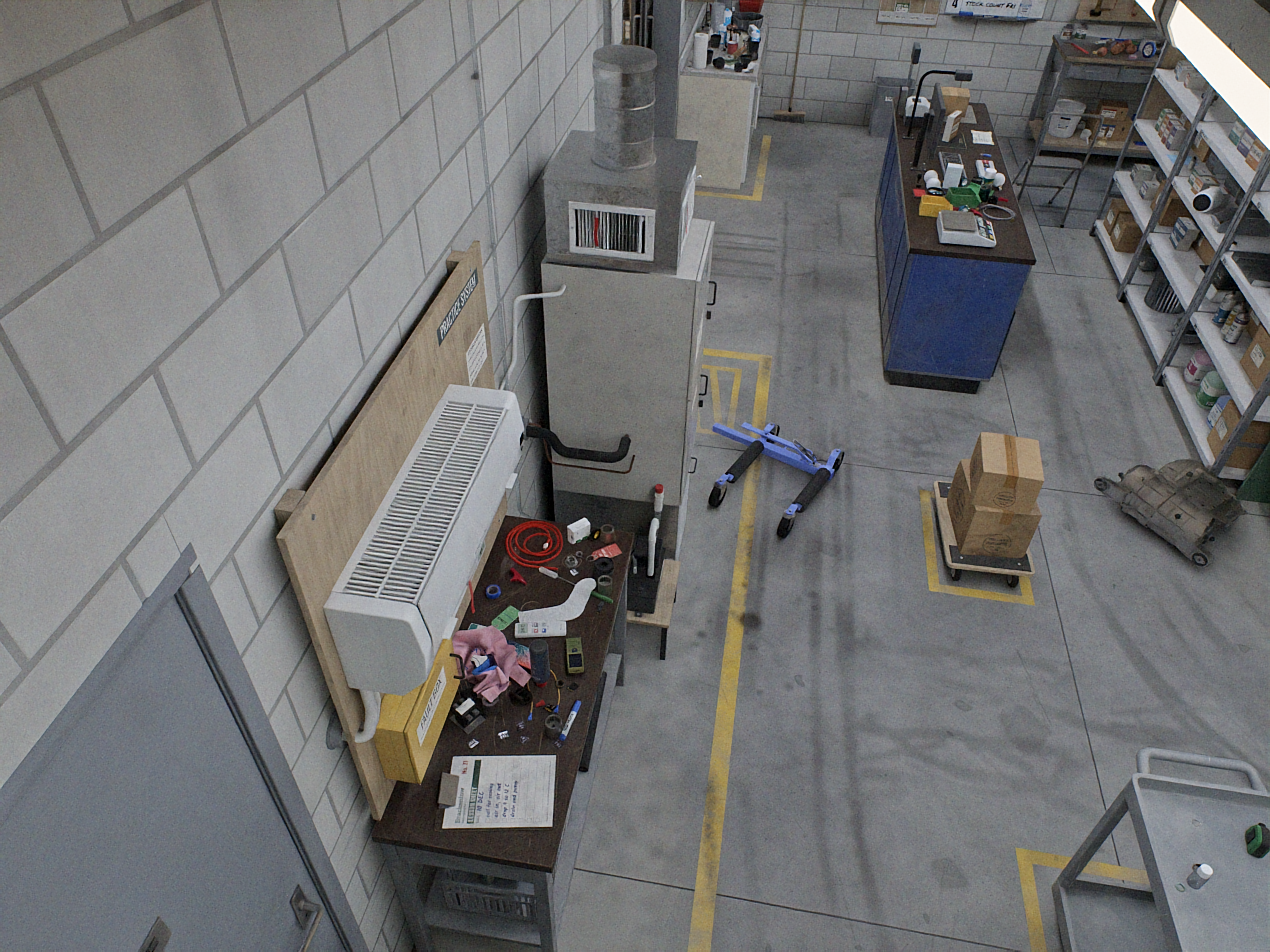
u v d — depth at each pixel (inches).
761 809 133.60
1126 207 262.50
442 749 100.96
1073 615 163.22
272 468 66.54
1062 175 309.92
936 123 209.26
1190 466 179.98
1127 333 235.12
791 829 131.42
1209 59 26.06
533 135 124.08
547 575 120.78
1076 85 319.95
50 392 44.72
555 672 109.08
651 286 123.81
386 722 86.26
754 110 311.69
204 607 60.17
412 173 84.87
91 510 48.62
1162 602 166.15
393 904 107.69
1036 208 290.06
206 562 59.80
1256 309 179.04
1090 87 319.69
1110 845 131.12
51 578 46.45
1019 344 230.05
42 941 50.38
